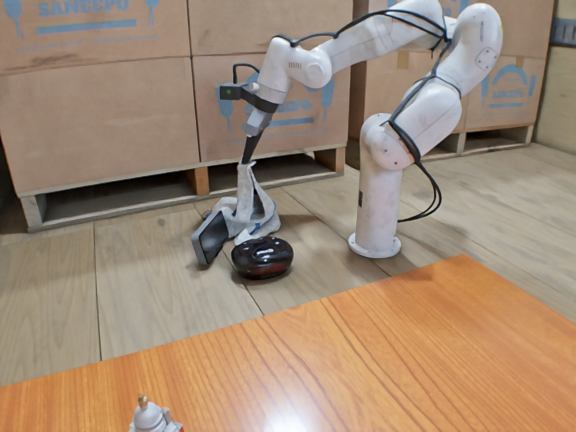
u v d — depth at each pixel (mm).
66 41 891
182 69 1043
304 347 656
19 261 897
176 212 1145
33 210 1012
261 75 865
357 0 1245
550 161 1625
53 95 927
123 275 851
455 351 640
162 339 674
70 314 727
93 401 546
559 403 529
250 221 1004
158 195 1221
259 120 885
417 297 776
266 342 667
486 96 1575
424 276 842
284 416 534
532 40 1573
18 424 498
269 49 841
